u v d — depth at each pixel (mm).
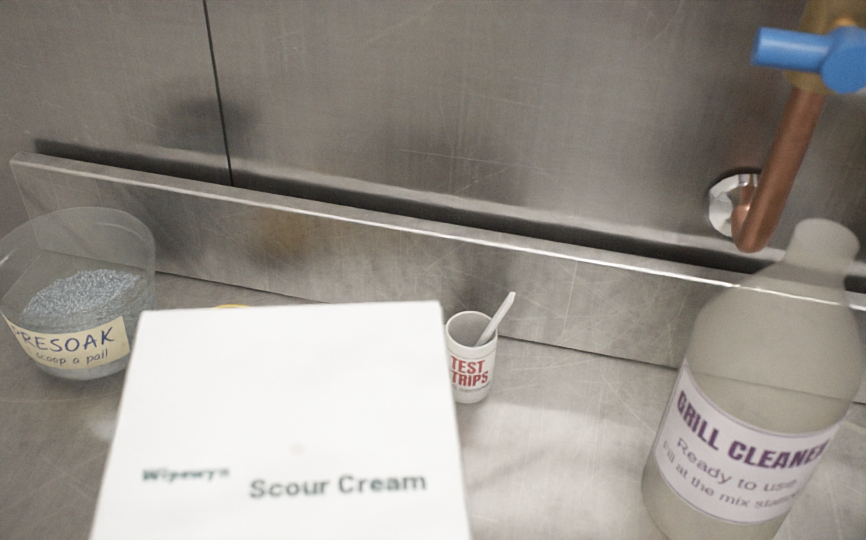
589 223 598
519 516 545
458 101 557
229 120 611
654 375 634
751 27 483
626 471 572
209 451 347
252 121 606
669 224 583
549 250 595
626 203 580
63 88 625
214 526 322
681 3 483
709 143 536
